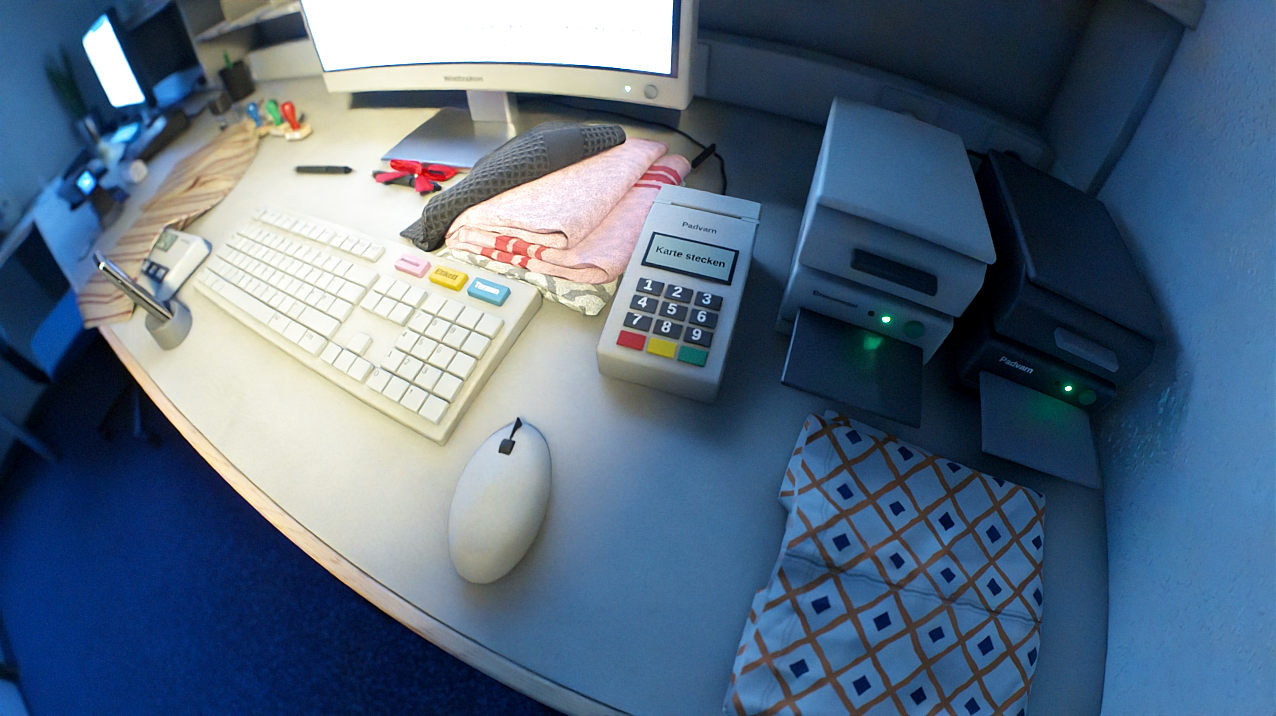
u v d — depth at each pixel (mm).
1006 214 283
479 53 444
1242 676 78
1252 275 145
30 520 779
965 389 322
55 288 1068
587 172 421
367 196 495
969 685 200
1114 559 234
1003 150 479
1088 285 229
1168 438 214
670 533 278
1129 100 274
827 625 233
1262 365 132
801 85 554
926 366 350
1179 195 226
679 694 221
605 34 395
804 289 319
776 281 404
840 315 323
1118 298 223
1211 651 109
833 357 305
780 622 236
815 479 288
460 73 473
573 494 292
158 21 793
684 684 224
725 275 335
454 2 398
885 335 317
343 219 470
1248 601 98
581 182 409
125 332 376
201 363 350
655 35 382
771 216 459
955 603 225
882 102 516
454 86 490
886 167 289
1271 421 118
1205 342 190
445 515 281
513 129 548
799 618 237
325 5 420
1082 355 233
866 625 229
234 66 749
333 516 275
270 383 338
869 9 474
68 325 745
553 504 288
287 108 570
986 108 491
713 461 306
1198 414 187
